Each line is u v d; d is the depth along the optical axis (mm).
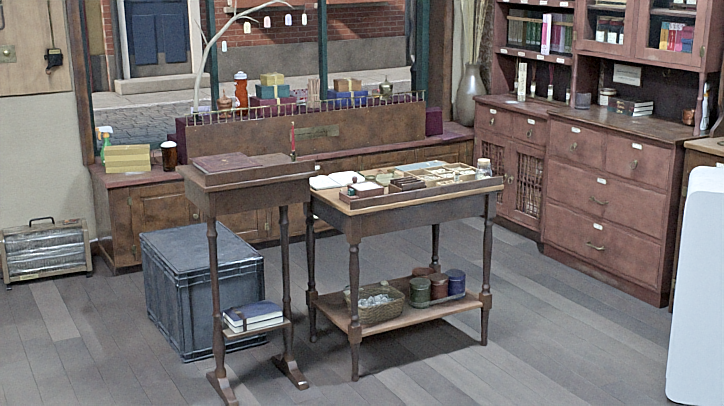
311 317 3784
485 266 3665
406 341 3831
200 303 3612
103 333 3935
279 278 4566
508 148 5153
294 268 4706
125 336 3901
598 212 4399
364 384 3459
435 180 3498
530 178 5018
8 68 4429
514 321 4025
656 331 3911
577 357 3671
